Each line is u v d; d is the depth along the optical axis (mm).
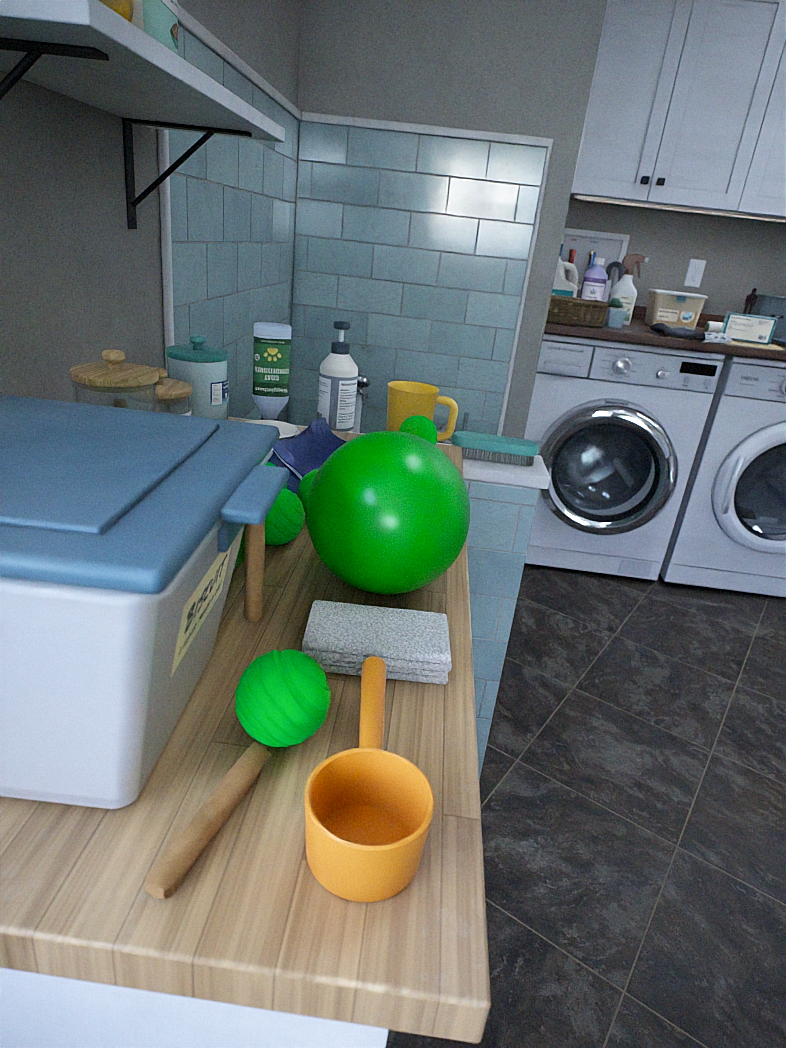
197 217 1208
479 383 2095
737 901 1412
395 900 356
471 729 488
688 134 2490
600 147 2531
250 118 822
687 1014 1187
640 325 2715
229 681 509
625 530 2537
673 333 2375
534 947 1271
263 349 1196
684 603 2648
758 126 2455
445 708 507
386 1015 320
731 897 1419
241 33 1337
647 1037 1144
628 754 1799
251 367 1691
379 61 1787
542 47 1744
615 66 2426
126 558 284
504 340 2036
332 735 467
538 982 1211
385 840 386
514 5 1713
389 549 573
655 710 1990
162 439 425
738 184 2534
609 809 1611
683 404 2472
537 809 1587
